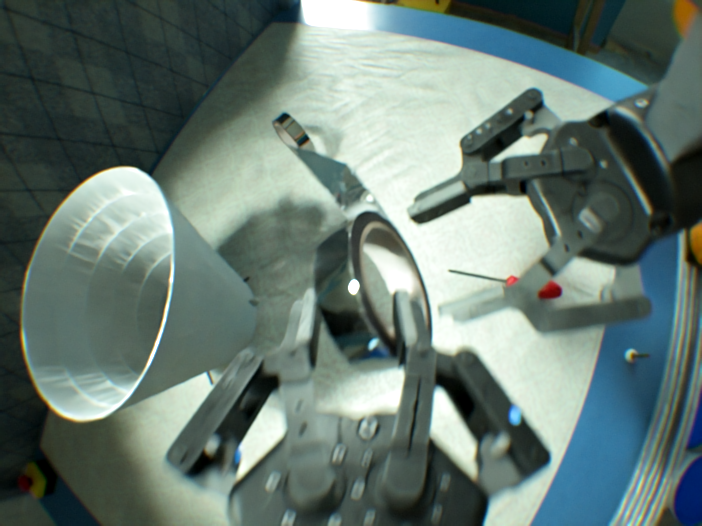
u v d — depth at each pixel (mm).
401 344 132
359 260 152
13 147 334
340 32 711
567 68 578
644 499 268
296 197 559
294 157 590
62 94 383
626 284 108
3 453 378
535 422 378
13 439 408
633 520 260
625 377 368
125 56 467
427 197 168
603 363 384
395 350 148
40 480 393
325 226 532
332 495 73
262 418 443
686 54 51
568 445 355
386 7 731
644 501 280
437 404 414
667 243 417
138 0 423
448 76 606
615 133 108
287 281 510
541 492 337
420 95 597
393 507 70
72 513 406
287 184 572
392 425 94
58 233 300
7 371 399
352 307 140
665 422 306
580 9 1163
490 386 103
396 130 575
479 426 100
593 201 111
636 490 279
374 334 138
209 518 392
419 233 502
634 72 1355
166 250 447
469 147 157
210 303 305
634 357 361
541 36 1533
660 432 299
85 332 330
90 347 324
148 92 560
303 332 133
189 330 262
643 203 102
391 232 203
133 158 598
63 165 442
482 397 99
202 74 678
